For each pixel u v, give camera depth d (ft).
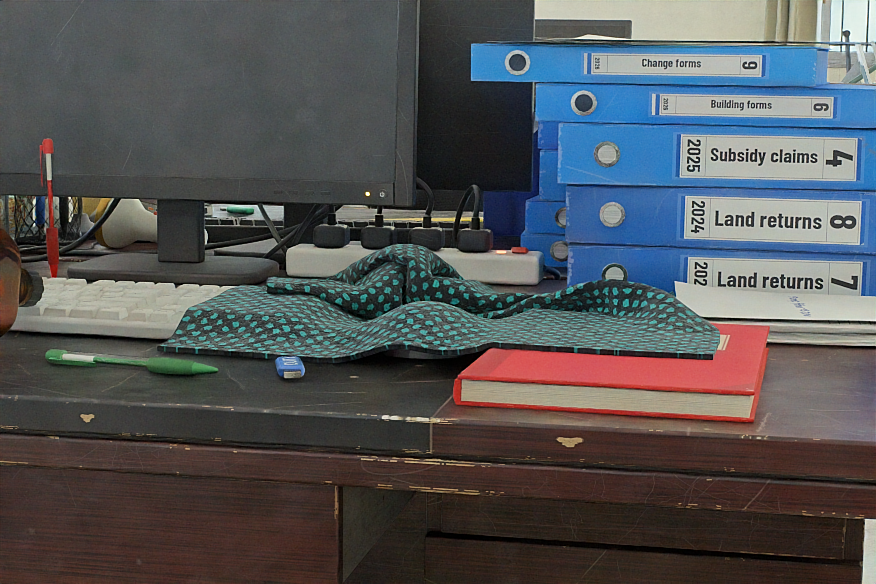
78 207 6.454
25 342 4.315
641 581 4.291
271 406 3.572
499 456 3.460
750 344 4.026
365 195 5.327
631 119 5.013
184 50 5.400
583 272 5.076
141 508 3.754
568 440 3.425
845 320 4.491
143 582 3.778
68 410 3.631
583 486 3.443
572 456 3.429
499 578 4.363
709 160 4.971
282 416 3.538
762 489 3.373
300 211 6.063
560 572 4.329
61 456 3.660
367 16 5.287
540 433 3.435
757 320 4.486
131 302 4.518
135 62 5.432
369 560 5.704
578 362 3.762
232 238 6.529
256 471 3.577
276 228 6.516
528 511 4.324
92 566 3.797
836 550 4.184
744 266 5.003
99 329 4.378
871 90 4.854
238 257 5.802
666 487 3.410
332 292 4.518
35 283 4.416
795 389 3.825
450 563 4.384
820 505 3.355
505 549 4.349
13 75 5.509
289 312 4.319
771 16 32.666
